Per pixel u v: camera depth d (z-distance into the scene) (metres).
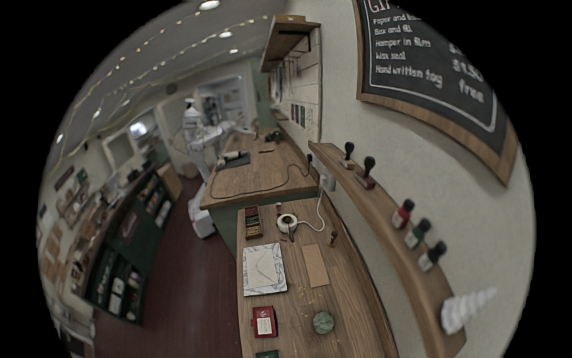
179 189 2.554
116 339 0.755
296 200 0.874
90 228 0.672
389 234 0.238
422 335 0.138
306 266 0.601
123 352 0.681
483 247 0.093
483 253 0.092
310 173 0.949
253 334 0.442
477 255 0.106
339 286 0.540
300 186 0.878
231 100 6.911
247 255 0.637
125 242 1.112
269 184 0.910
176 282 1.426
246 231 0.727
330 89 0.434
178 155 2.808
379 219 0.262
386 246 0.245
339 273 0.575
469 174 0.105
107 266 0.792
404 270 0.199
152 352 0.842
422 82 0.100
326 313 0.451
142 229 1.456
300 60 0.510
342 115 0.438
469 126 0.063
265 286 0.548
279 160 1.134
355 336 0.411
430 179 0.199
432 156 0.176
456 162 0.125
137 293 1.178
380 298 0.429
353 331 0.424
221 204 0.853
